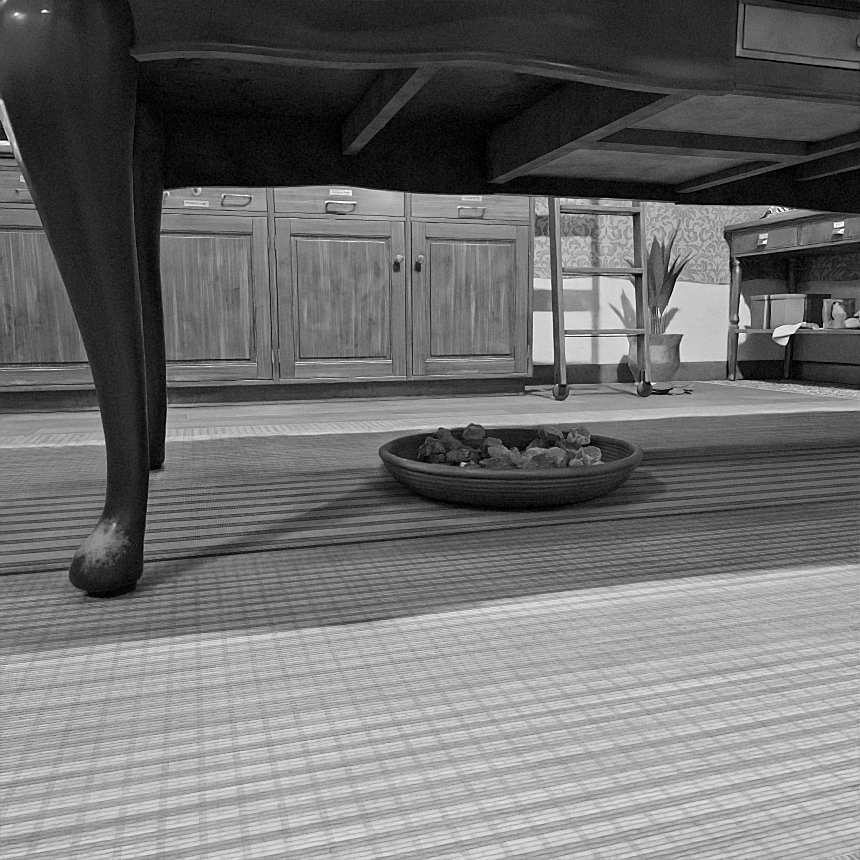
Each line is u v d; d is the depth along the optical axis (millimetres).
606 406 2864
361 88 1412
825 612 811
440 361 3120
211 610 827
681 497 1329
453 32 891
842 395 3267
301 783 514
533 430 1602
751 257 3992
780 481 1457
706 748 554
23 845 455
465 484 1192
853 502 1302
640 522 1180
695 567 962
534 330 3809
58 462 1728
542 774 523
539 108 1503
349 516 1211
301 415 2642
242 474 1577
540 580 917
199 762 540
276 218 2860
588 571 949
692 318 4059
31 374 2694
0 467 1671
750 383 3914
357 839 458
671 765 533
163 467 1659
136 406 878
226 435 2134
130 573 872
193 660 704
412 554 1023
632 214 3193
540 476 1166
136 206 1525
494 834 462
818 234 3441
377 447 1911
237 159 1620
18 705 622
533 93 1449
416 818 477
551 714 603
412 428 2254
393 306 3033
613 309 3918
